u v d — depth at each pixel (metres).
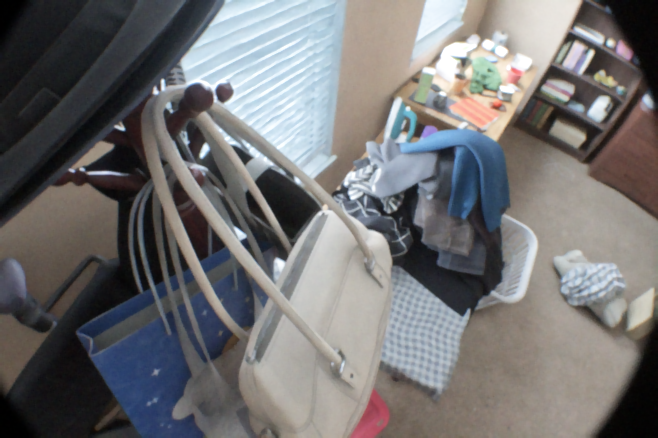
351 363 0.391
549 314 1.954
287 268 0.438
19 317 0.556
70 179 0.310
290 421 0.336
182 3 0.181
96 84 0.185
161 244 0.352
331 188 2.137
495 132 1.858
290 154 1.521
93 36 0.198
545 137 2.999
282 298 0.302
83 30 0.191
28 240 0.678
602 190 2.666
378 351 0.482
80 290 0.889
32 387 0.482
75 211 0.752
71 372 0.576
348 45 1.351
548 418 1.573
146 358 0.411
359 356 0.406
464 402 1.645
